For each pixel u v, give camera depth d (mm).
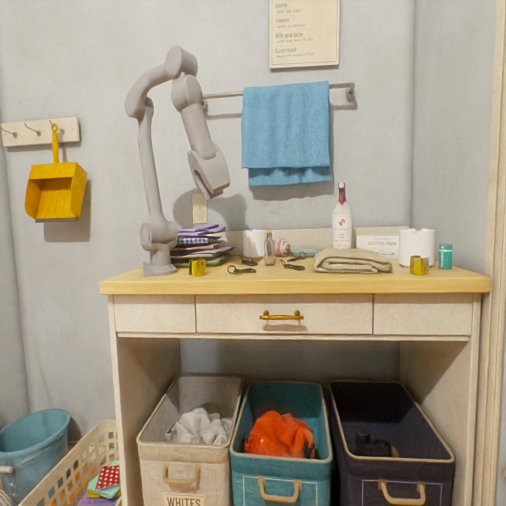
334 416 1100
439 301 798
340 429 981
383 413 1262
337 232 1178
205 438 1095
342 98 1281
